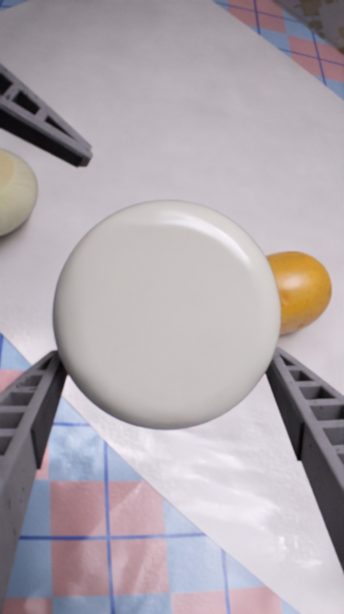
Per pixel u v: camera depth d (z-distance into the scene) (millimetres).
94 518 315
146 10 520
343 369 424
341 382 418
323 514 110
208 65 514
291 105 531
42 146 144
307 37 600
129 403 135
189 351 139
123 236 130
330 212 487
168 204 135
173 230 134
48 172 398
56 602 286
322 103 551
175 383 138
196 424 145
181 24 529
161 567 318
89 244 129
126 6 513
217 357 141
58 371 141
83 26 478
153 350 136
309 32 607
